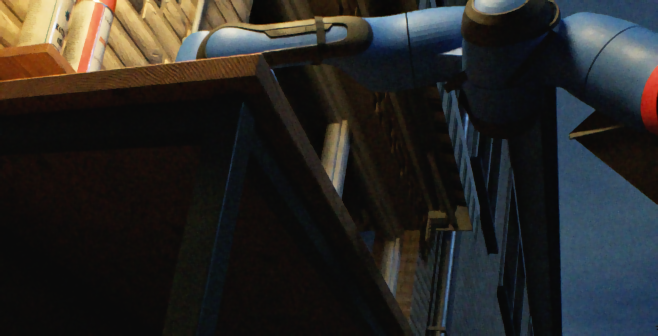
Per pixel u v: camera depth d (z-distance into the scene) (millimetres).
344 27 1131
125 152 859
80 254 1210
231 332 1477
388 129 3522
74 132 779
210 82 701
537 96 1096
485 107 1110
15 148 820
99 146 781
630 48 966
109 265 1235
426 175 4207
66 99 774
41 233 1153
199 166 697
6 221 1132
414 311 4281
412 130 3830
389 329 1283
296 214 857
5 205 1073
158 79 726
